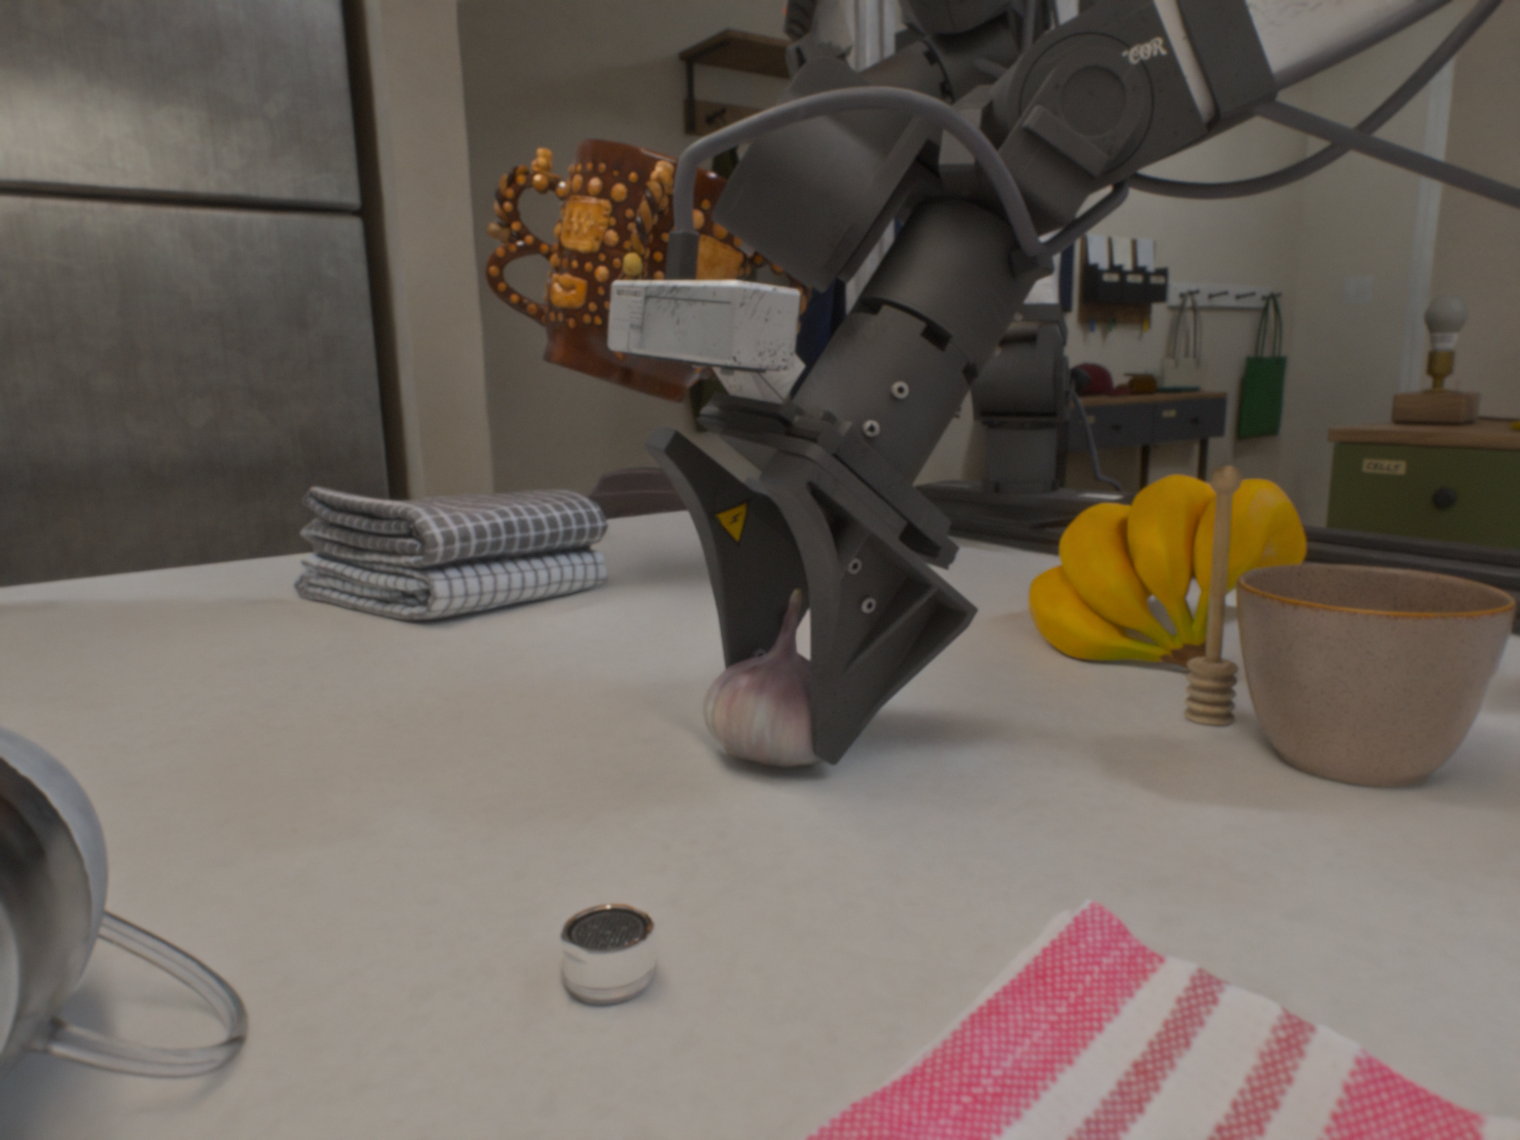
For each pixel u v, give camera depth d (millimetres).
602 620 647
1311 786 376
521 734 448
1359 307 4471
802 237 378
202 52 1479
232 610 697
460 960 277
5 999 196
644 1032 246
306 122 1570
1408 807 357
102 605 721
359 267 1646
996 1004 211
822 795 378
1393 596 416
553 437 2701
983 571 770
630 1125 216
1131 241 3935
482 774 405
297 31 1544
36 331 1418
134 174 1454
